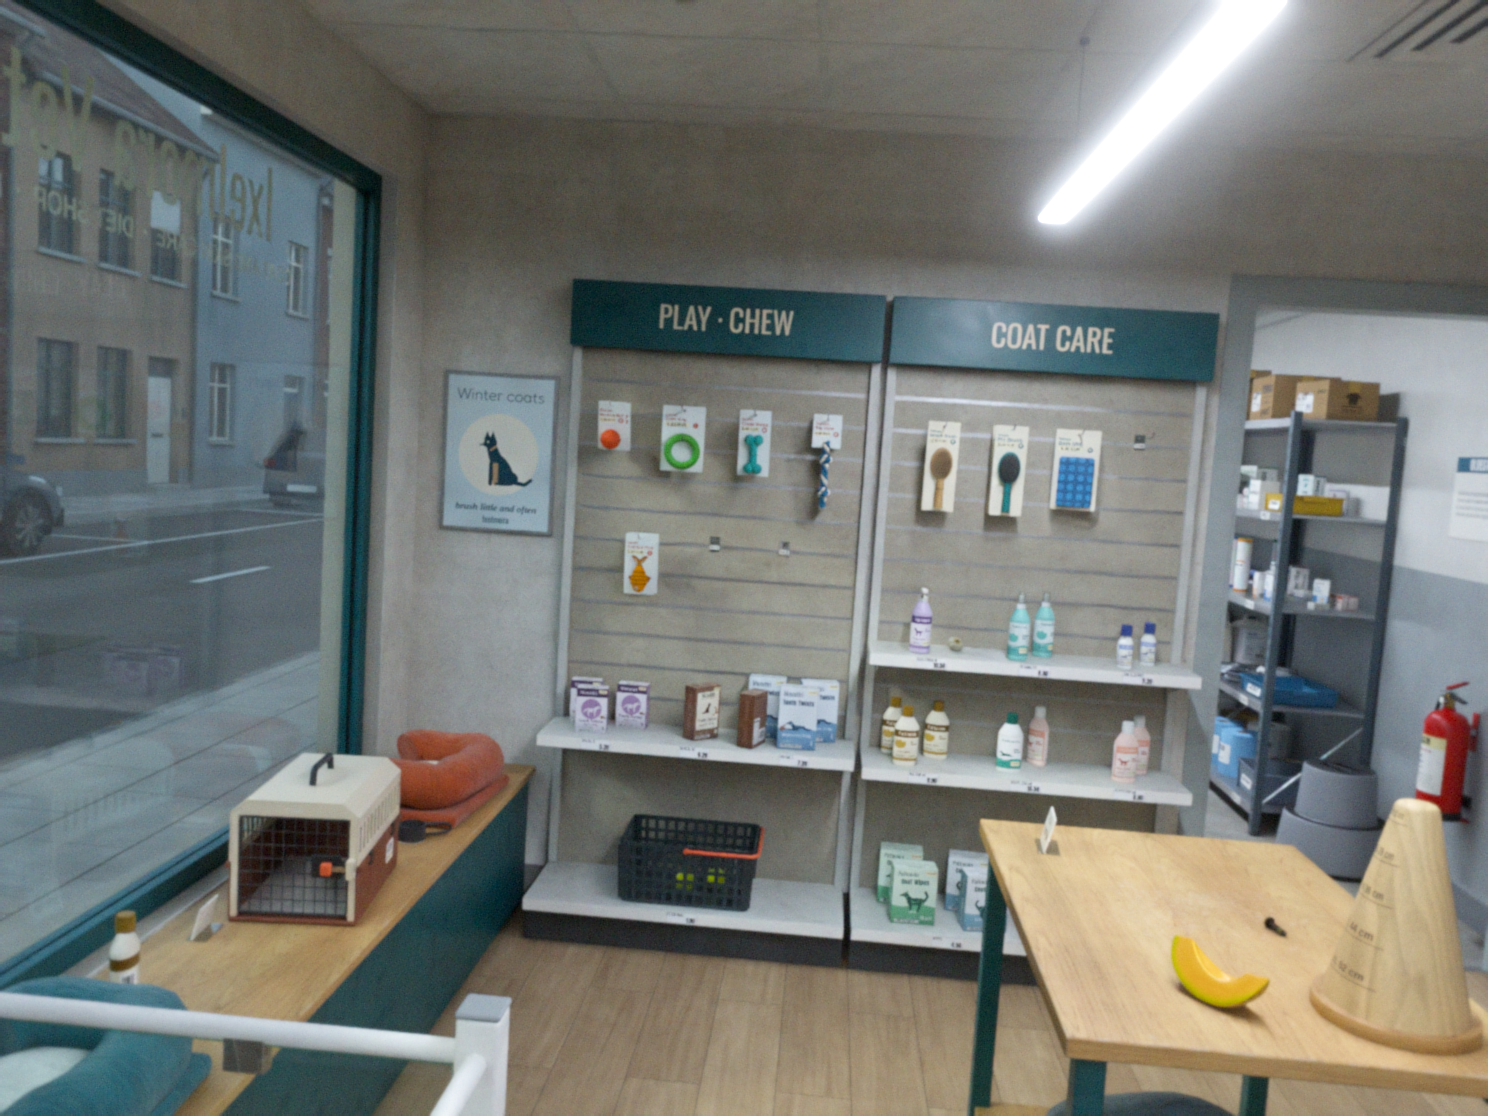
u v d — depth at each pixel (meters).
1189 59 1.806
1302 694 5.172
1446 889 1.602
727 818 3.894
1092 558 3.733
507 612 3.917
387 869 2.869
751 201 3.744
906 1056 3.087
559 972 3.443
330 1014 2.395
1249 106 3.203
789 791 3.871
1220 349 3.673
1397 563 4.988
